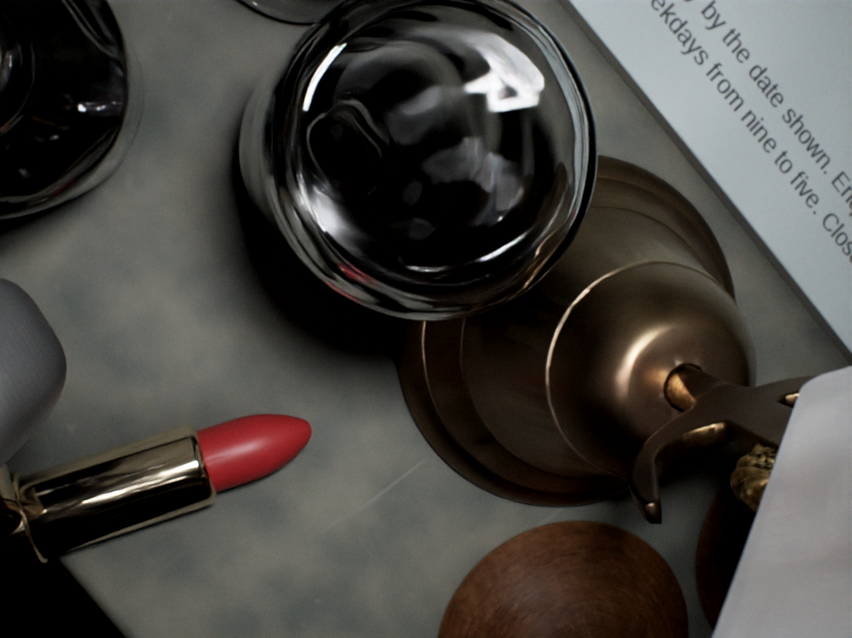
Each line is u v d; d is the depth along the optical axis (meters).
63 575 0.562
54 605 0.539
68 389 0.218
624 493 0.247
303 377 0.228
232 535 0.229
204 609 0.230
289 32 0.218
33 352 0.127
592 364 0.183
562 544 0.241
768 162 0.237
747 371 0.185
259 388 0.226
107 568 0.225
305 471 0.231
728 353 0.183
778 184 0.238
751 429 0.152
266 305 0.224
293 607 0.234
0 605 0.506
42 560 0.207
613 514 0.247
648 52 0.228
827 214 0.241
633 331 0.181
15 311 0.128
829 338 0.252
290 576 0.233
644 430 0.182
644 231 0.211
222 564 0.230
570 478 0.226
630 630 0.238
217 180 0.219
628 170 0.230
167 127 0.215
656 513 0.139
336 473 0.232
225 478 0.213
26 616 0.513
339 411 0.230
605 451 0.188
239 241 0.221
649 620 0.242
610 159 0.231
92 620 0.577
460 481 0.238
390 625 0.239
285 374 0.227
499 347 0.206
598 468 0.196
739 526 0.248
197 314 0.222
